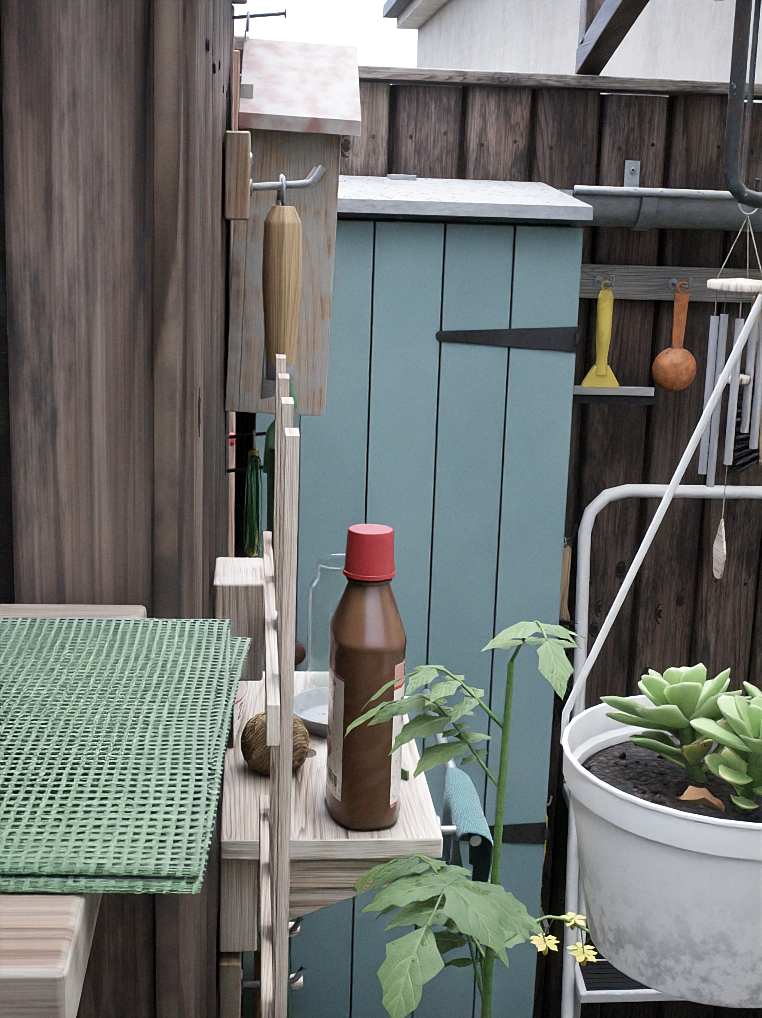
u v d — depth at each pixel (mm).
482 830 1141
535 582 2059
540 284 1962
